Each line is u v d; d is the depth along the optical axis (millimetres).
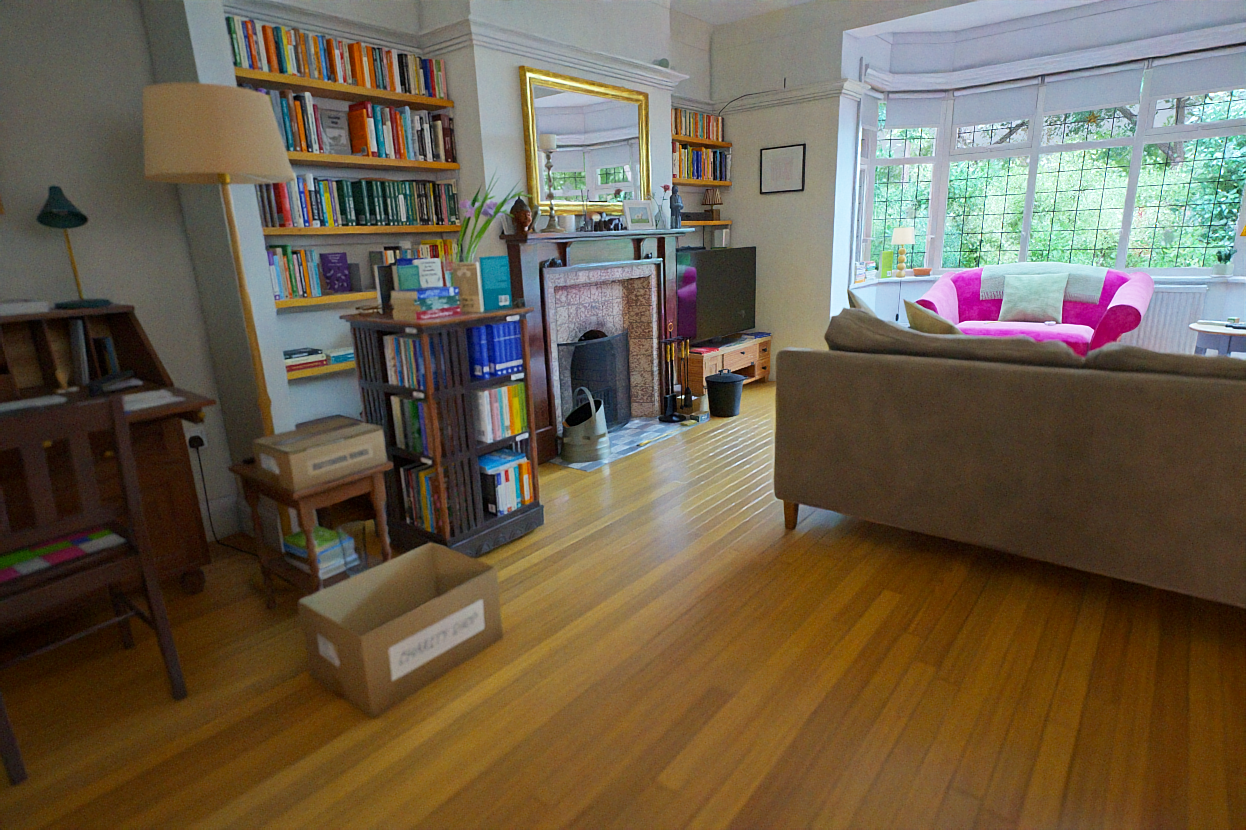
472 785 1548
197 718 1808
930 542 2635
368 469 2114
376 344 2504
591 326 4131
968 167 5619
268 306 2596
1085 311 4903
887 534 2718
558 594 2353
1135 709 1715
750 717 1728
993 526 2243
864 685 1833
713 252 4845
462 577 2172
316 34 2955
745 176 5302
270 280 2589
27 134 2298
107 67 2437
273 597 2330
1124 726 1660
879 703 1762
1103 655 1927
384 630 1763
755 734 1670
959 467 2269
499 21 3246
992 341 2225
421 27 3346
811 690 1820
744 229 5406
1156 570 1992
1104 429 1991
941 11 4297
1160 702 1738
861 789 1498
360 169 3181
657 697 1814
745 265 5222
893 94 5443
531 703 1810
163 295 2655
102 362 2396
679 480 3387
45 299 2387
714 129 5132
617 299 4288
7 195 2280
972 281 5353
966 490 2272
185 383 2753
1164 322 4851
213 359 2801
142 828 1476
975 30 5242
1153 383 1905
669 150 4403
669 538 2750
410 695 1857
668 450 3860
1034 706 1735
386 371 2543
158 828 1474
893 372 2337
